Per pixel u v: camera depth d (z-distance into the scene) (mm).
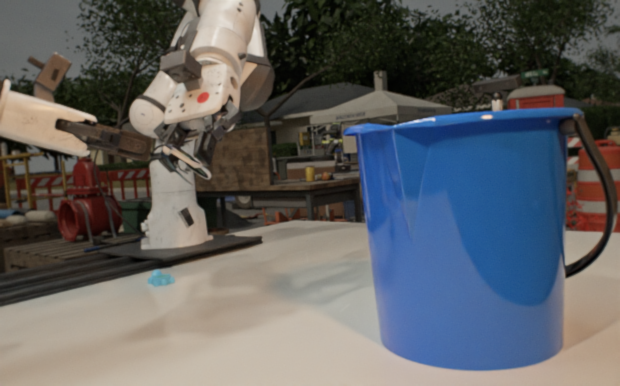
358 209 4338
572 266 681
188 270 1206
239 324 788
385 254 618
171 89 1331
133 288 1071
